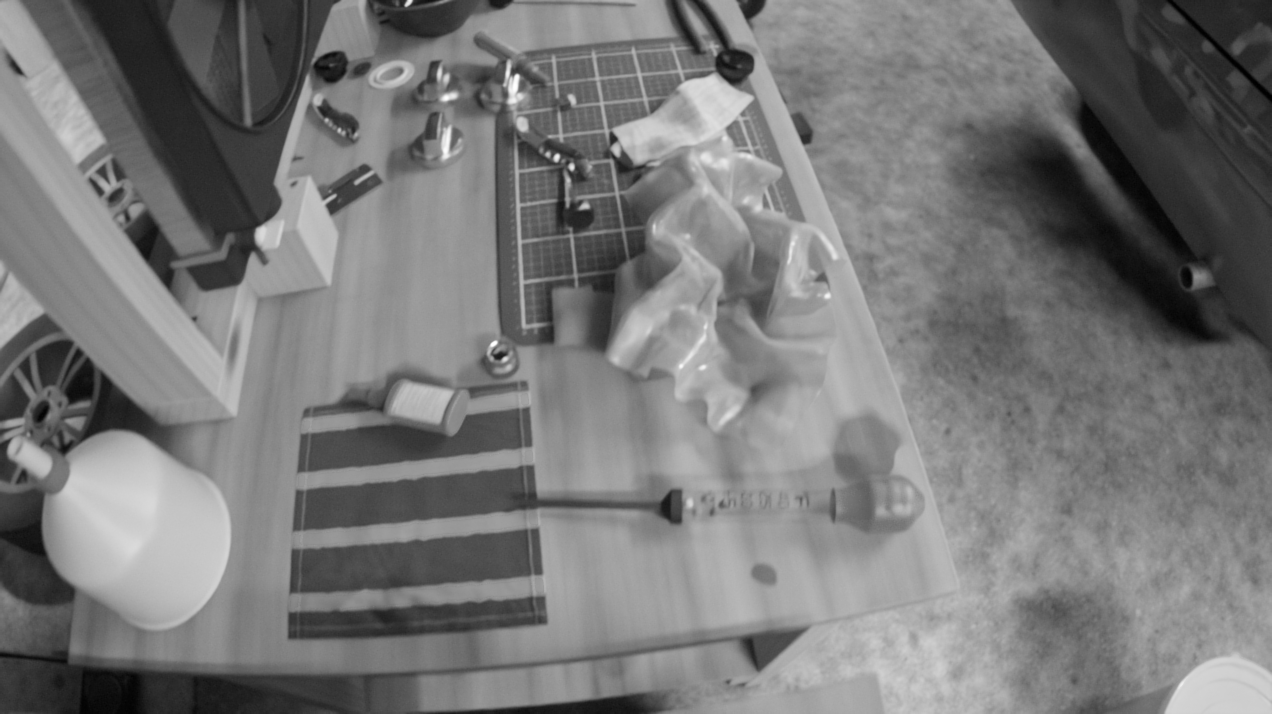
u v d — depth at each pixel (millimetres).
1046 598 1229
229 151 425
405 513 534
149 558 426
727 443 563
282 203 603
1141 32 1074
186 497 475
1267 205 887
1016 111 2026
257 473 553
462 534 525
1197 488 1325
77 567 397
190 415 569
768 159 732
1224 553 1232
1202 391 1462
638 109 780
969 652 1187
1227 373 1487
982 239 1726
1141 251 1711
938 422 1450
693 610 493
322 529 527
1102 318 1587
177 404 551
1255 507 1282
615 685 1008
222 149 414
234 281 508
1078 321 1583
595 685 1008
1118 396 1466
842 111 1998
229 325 590
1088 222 1766
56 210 347
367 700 990
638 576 507
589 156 738
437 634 485
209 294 611
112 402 592
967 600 1242
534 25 890
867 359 601
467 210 705
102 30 311
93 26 313
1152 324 1575
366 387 597
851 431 565
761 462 553
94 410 1287
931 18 2318
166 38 331
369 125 788
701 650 1034
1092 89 1315
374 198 720
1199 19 930
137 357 486
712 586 502
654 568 510
